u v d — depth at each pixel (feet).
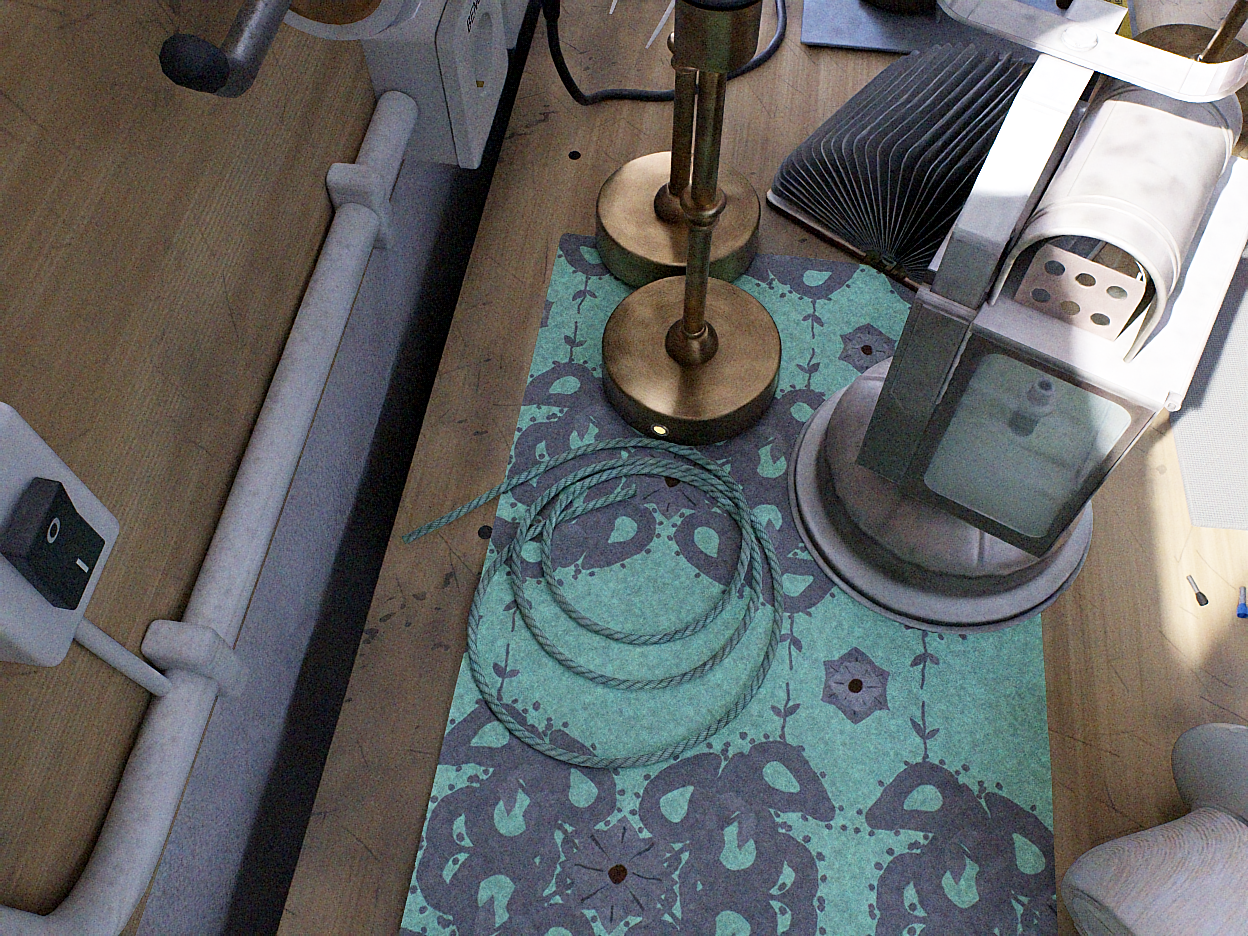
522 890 1.526
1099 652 1.710
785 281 2.085
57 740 1.044
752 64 2.398
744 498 1.811
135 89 1.041
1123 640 1.720
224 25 1.198
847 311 2.051
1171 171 1.098
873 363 1.988
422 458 1.905
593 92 2.385
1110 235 1.046
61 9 0.917
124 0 1.005
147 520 1.162
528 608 1.727
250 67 0.846
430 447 1.917
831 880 1.529
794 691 1.671
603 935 1.495
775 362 1.883
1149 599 1.755
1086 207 1.079
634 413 1.874
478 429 1.935
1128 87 1.184
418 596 1.770
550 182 2.246
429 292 2.357
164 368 1.159
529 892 1.525
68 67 0.935
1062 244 1.977
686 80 1.819
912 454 1.457
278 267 1.419
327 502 1.879
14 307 0.903
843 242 2.120
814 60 2.432
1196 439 1.891
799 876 1.532
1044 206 1.124
